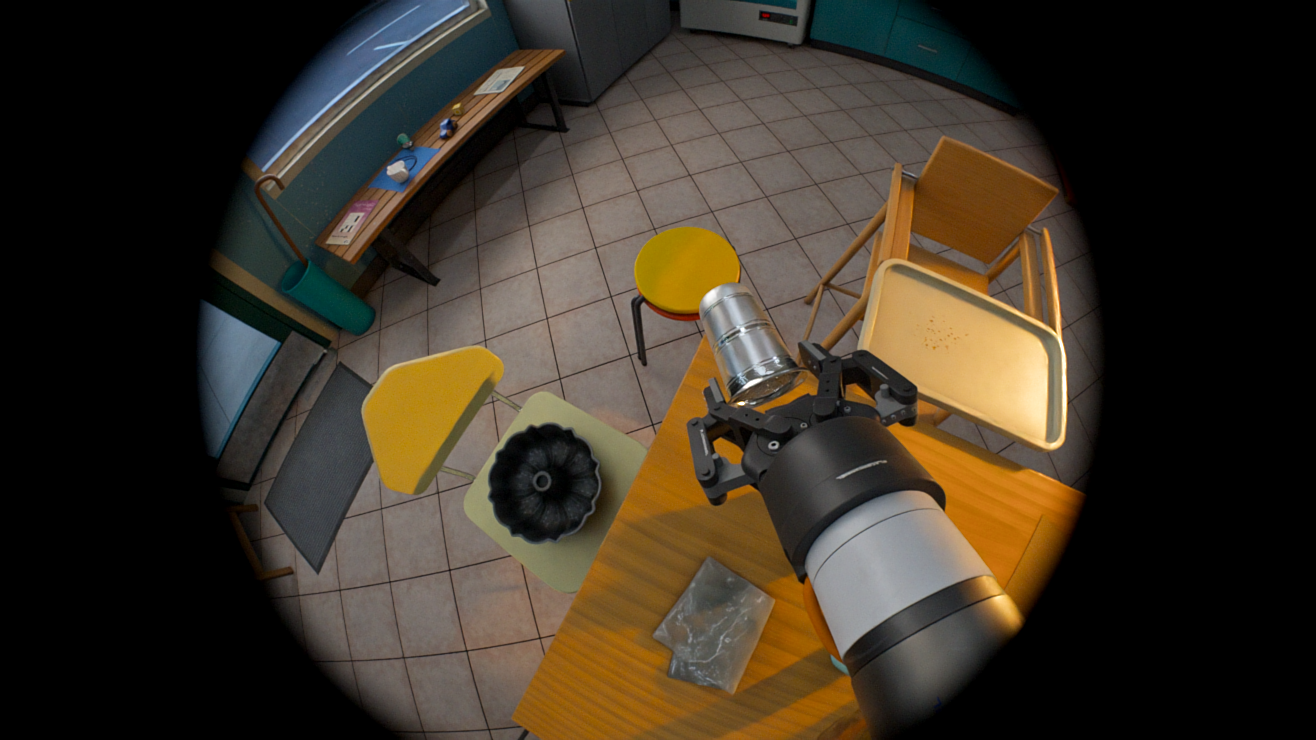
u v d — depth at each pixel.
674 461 0.537
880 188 1.670
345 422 1.442
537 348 1.489
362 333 1.631
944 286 0.585
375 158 1.491
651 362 1.411
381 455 0.608
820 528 0.126
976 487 0.462
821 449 0.145
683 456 0.539
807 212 1.640
